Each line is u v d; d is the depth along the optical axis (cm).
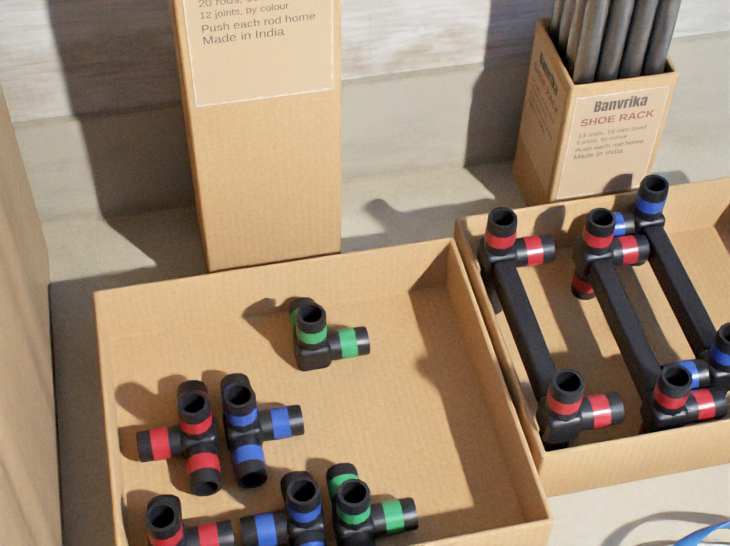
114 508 75.8
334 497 80.7
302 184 85.4
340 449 85.4
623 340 86.3
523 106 98.6
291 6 73.3
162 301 89.6
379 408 87.8
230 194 84.6
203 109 78.0
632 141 92.3
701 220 99.7
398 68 95.9
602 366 90.7
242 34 74.1
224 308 91.8
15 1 83.5
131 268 96.8
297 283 91.4
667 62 88.9
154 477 83.6
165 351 90.8
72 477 84.1
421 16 92.4
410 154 102.6
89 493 83.3
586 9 83.1
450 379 89.6
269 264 91.2
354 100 96.5
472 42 95.6
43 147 93.1
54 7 84.6
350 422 87.0
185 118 86.7
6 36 85.6
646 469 83.6
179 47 74.0
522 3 93.6
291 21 74.1
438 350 91.4
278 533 78.8
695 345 86.8
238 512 82.0
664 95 89.2
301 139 82.0
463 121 101.0
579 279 93.4
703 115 107.0
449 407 88.0
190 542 77.9
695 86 103.9
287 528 78.8
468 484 83.8
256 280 90.1
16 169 85.5
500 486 83.7
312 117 80.7
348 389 88.9
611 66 86.8
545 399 79.8
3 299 70.2
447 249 92.3
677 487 84.5
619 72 88.6
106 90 91.2
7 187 79.4
